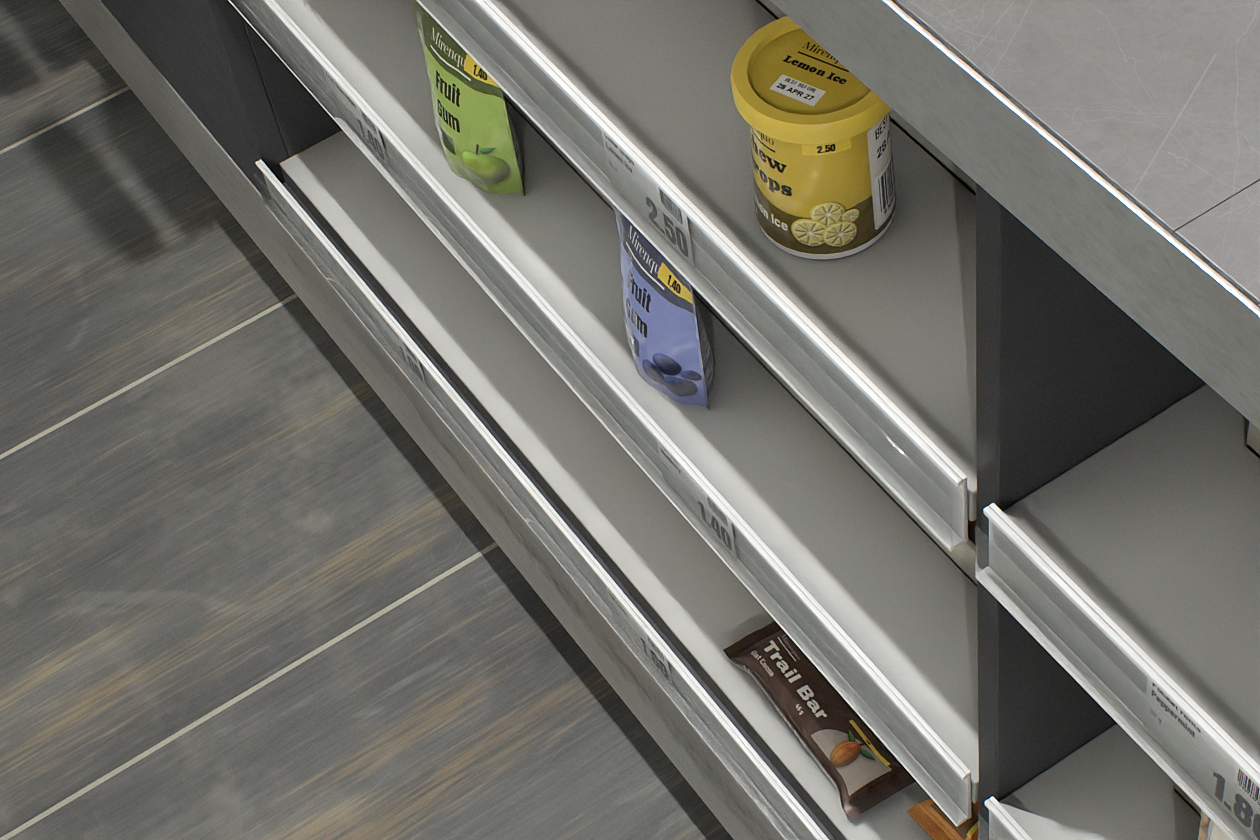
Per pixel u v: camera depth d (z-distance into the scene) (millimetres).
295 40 1346
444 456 1554
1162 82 608
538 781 1559
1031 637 909
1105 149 596
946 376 869
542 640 1627
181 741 1613
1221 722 768
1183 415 845
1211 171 587
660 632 1337
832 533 1087
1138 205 585
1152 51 615
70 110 2017
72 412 1808
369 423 1765
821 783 1245
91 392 1818
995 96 615
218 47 1503
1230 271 567
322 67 1324
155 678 1647
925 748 1022
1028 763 986
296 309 1845
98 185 1957
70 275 1897
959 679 1031
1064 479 834
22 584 1712
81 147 1988
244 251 1891
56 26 2086
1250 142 591
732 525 1098
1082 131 601
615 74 989
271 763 1593
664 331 1108
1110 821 982
